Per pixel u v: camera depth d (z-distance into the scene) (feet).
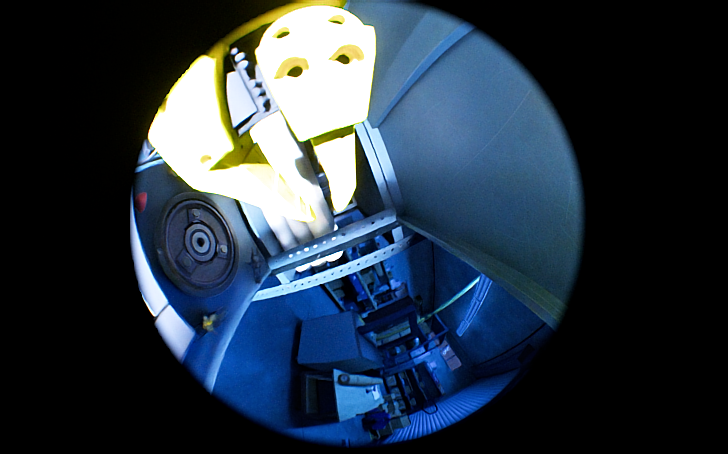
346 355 2.342
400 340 3.903
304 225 1.158
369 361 2.510
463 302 7.124
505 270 0.230
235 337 1.283
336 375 1.799
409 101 0.392
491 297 4.157
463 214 0.429
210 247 0.389
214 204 0.467
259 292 1.029
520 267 0.176
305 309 5.035
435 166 0.486
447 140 0.349
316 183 1.382
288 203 0.189
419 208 0.784
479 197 0.321
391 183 0.934
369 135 0.812
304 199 1.033
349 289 10.157
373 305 8.856
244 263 0.673
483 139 0.210
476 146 0.248
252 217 0.876
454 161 0.369
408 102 0.401
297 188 1.001
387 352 4.327
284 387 1.121
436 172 0.498
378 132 0.815
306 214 0.246
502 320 2.857
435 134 0.387
